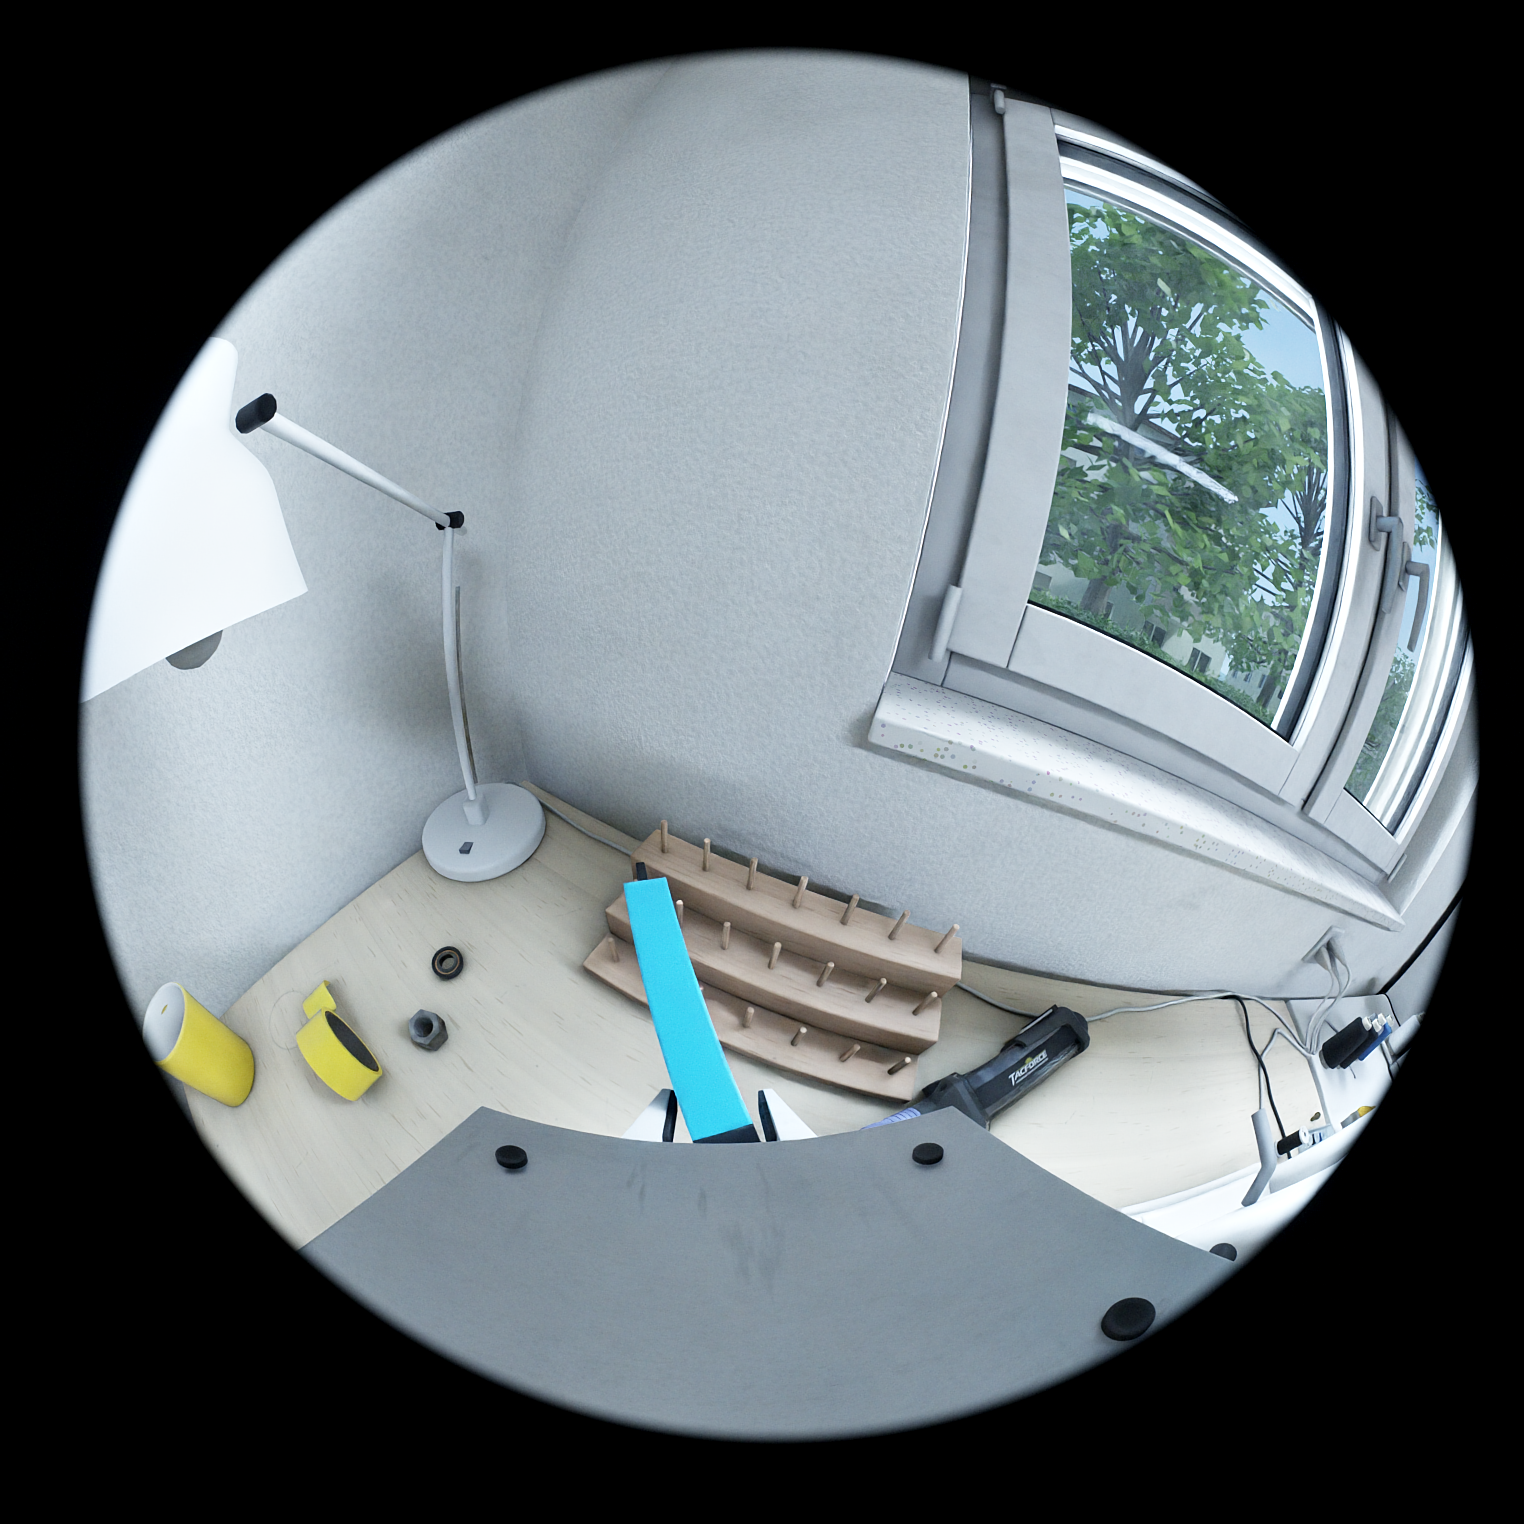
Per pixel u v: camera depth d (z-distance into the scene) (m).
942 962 0.265
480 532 0.333
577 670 0.411
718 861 0.334
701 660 0.350
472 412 0.239
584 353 0.241
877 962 0.272
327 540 0.162
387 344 0.100
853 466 0.238
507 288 0.158
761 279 0.172
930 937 0.287
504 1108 0.155
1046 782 0.255
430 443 0.217
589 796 0.499
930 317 0.158
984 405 0.249
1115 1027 0.254
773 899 0.306
